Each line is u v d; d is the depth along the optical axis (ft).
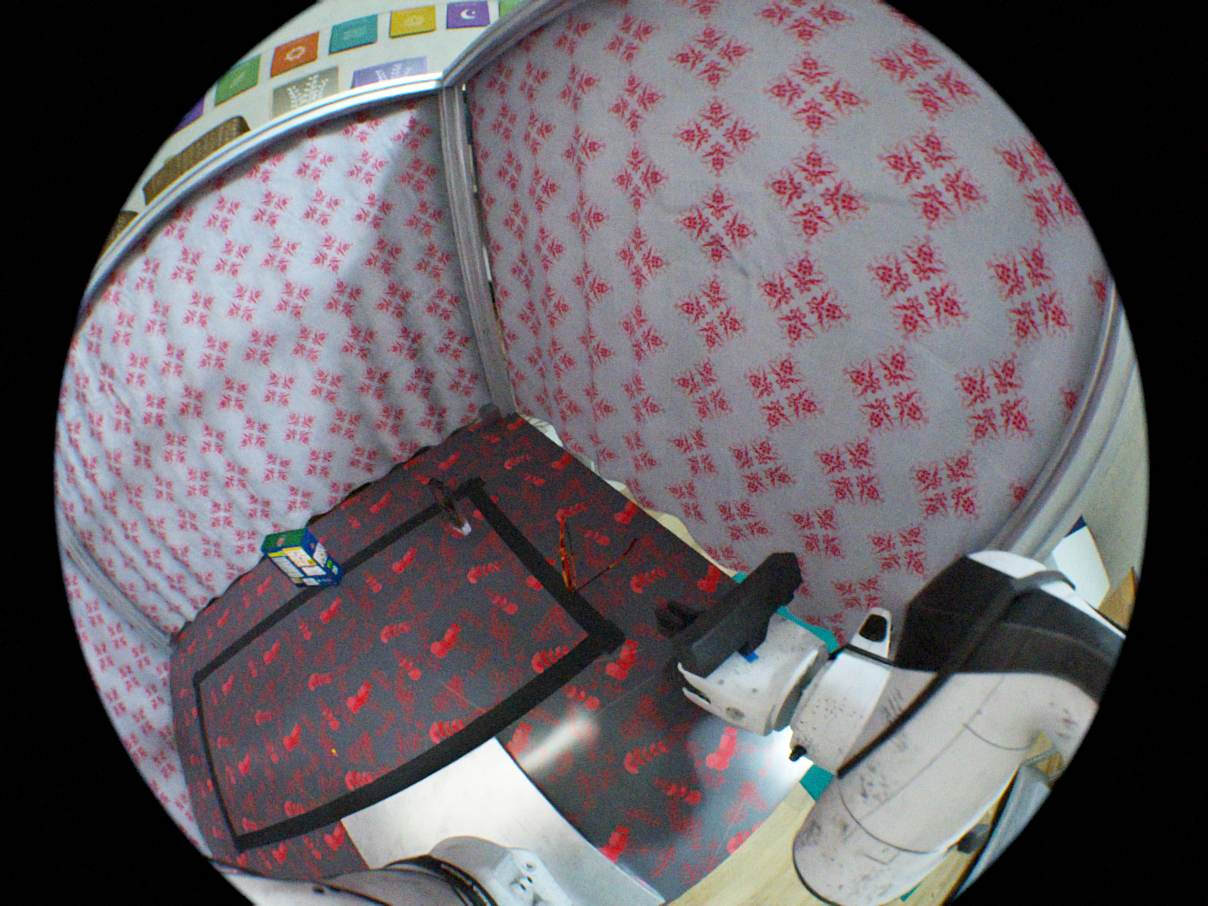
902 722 0.226
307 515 2.084
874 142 0.361
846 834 0.190
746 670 0.742
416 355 2.154
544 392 2.486
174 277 0.555
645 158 0.854
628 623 1.563
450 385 2.494
